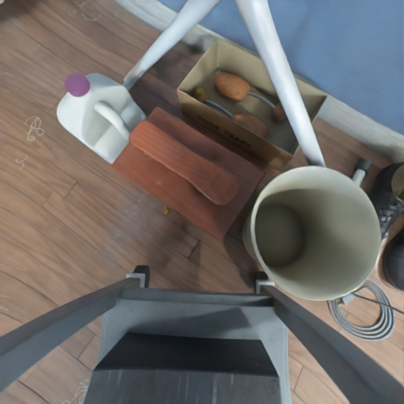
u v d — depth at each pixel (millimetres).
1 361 187
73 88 395
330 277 397
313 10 457
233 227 610
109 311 363
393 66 467
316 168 373
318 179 405
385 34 437
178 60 715
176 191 477
